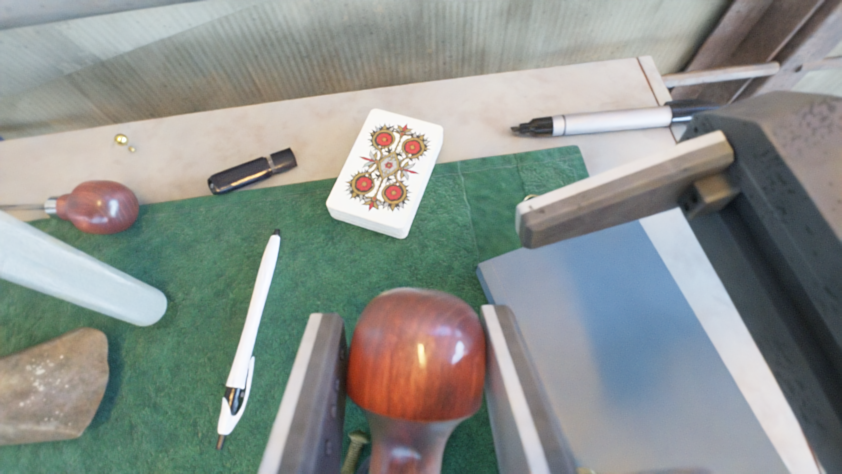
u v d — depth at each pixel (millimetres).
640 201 129
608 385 244
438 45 467
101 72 431
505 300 265
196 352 275
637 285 266
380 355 105
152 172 335
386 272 295
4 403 236
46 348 250
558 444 81
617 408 239
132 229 311
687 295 289
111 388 267
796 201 104
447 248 301
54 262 187
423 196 317
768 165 110
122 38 391
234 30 412
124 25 379
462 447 251
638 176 123
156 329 281
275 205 316
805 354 118
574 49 502
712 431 233
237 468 249
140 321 256
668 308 260
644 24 482
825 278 103
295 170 333
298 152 340
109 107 475
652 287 266
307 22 417
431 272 294
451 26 447
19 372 243
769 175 110
